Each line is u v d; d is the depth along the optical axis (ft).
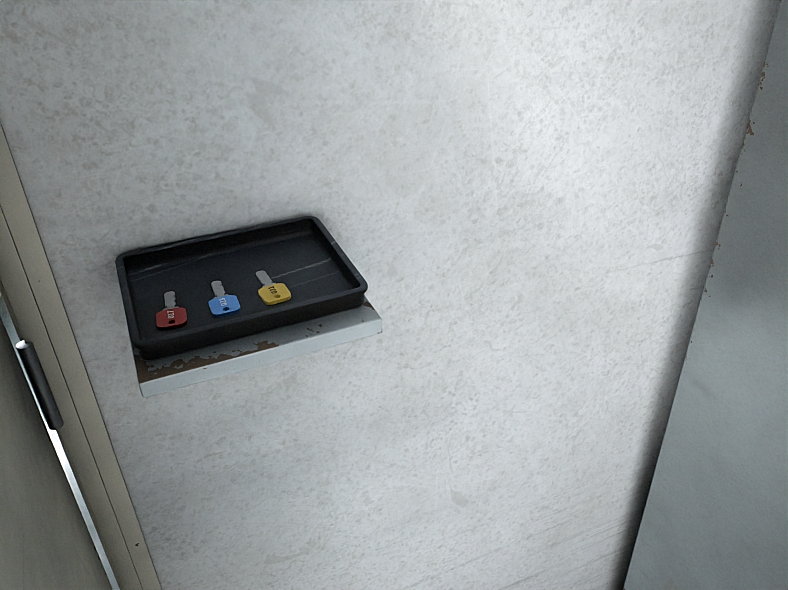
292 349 1.778
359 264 2.415
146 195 1.993
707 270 3.226
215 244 2.110
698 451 3.273
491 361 2.943
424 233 2.460
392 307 2.573
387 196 2.321
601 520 4.014
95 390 2.247
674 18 2.425
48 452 2.147
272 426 2.632
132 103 1.853
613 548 4.250
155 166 1.961
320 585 3.252
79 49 1.739
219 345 1.763
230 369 1.732
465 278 2.646
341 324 1.829
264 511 2.848
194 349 1.741
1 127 1.749
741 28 2.570
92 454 2.358
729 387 2.992
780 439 2.803
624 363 3.332
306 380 2.584
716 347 3.006
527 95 2.342
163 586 2.832
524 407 3.193
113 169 1.919
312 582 3.216
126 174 1.940
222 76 1.911
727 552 3.255
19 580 1.495
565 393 3.264
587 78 2.405
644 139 2.655
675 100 2.619
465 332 2.793
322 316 1.850
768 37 2.647
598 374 3.293
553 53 2.299
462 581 3.740
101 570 2.547
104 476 2.422
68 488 2.321
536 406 3.225
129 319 1.750
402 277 2.521
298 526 2.980
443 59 2.151
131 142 1.902
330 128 2.116
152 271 2.042
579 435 3.487
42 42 1.699
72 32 1.714
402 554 3.391
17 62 1.699
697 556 3.465
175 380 1.683
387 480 3.063
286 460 2.752
